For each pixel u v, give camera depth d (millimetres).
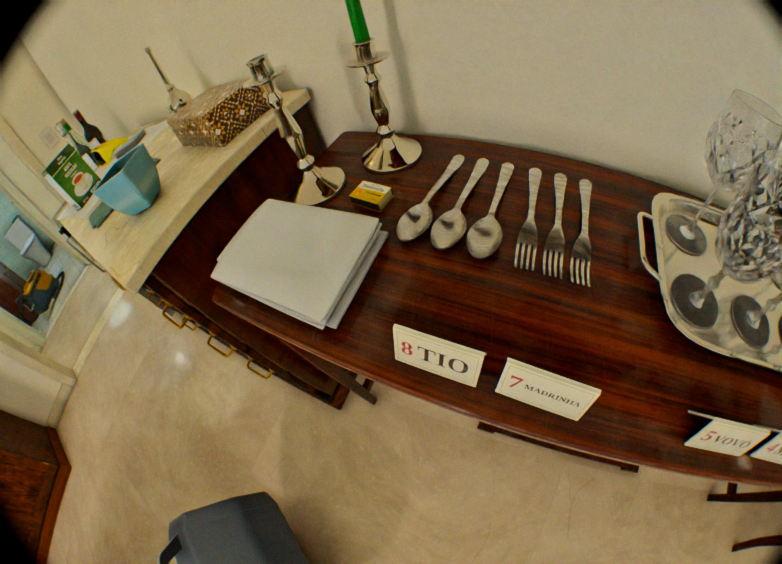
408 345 284
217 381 1216
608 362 265
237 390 1179
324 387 947
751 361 201
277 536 632
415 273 360
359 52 332
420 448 962
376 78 368
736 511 538
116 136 1021
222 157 425
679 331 260
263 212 417
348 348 324
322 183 455
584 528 710
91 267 2057
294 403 1115
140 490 958
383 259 379
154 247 348
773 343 211
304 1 364
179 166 461
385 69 447
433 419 1008
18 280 1914
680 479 692
